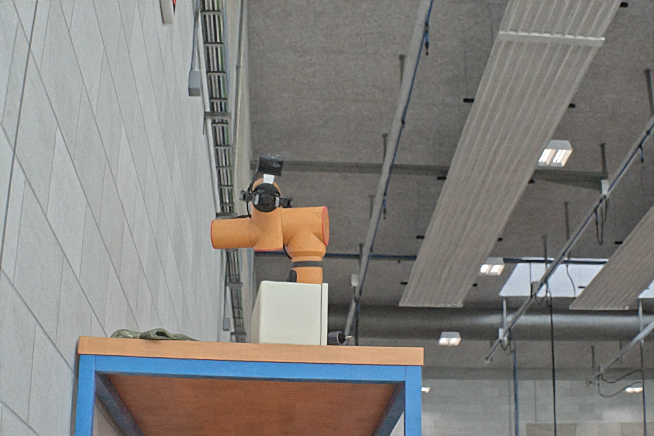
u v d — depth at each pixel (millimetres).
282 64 13242
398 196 16971
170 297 4582
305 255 3353
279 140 15211
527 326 21660
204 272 6593
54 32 2091
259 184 2886
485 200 14599
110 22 2765
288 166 14645
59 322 2247
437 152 15469
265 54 13023
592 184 14867
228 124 6294
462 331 21646
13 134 1805
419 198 17028
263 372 2416
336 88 13785
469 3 11876
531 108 12054
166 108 4192
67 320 2335
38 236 2029
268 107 14298
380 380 2421
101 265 2780
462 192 14363
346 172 14792
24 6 1829
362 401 2792
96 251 2698
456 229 15564
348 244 18973
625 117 14289
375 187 16665
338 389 2667
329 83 13667
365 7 12018
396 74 13416
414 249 19148
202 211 6283
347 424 3083
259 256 19625
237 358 2421
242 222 3012
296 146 15380
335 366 2427
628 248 16227
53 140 2137
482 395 26748
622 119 14346
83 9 2382
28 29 1871
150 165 3757
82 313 2518
